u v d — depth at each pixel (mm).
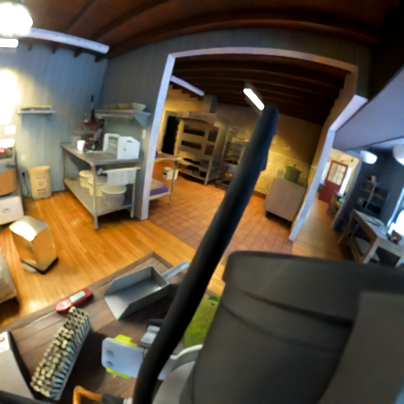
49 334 228
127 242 1927
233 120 4835
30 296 856
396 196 2014
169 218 2698
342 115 1345
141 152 2103
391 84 456
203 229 2616
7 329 170
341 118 1442
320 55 875
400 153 1122
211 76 2578
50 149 2194
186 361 80
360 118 1157
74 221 1970
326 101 2025
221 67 2062
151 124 1974
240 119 4713
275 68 1691
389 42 328
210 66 2143
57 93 1887
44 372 124
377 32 398
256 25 1026
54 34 936
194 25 1104
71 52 1693
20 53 1036
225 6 855
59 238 1595
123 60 2075
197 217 2939
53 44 1340
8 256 1039
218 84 2947
